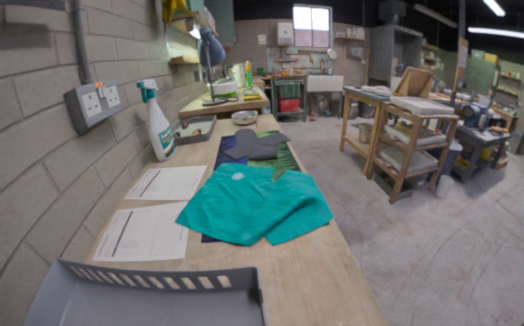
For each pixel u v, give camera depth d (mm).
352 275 214
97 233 268
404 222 1212
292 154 533
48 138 173
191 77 1140
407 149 1161
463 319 460
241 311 179
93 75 281
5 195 82
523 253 539
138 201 370
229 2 1516
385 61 2951
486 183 1393
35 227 125
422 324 550
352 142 1994
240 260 250
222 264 244
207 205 356
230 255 258
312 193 355
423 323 552
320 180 1801
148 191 403
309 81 3017
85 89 230
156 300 179
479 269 665
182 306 178
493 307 403
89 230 248
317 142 2590
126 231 286
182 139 635
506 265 565
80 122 236
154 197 382
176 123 804
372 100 1512
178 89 887
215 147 608
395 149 1570
